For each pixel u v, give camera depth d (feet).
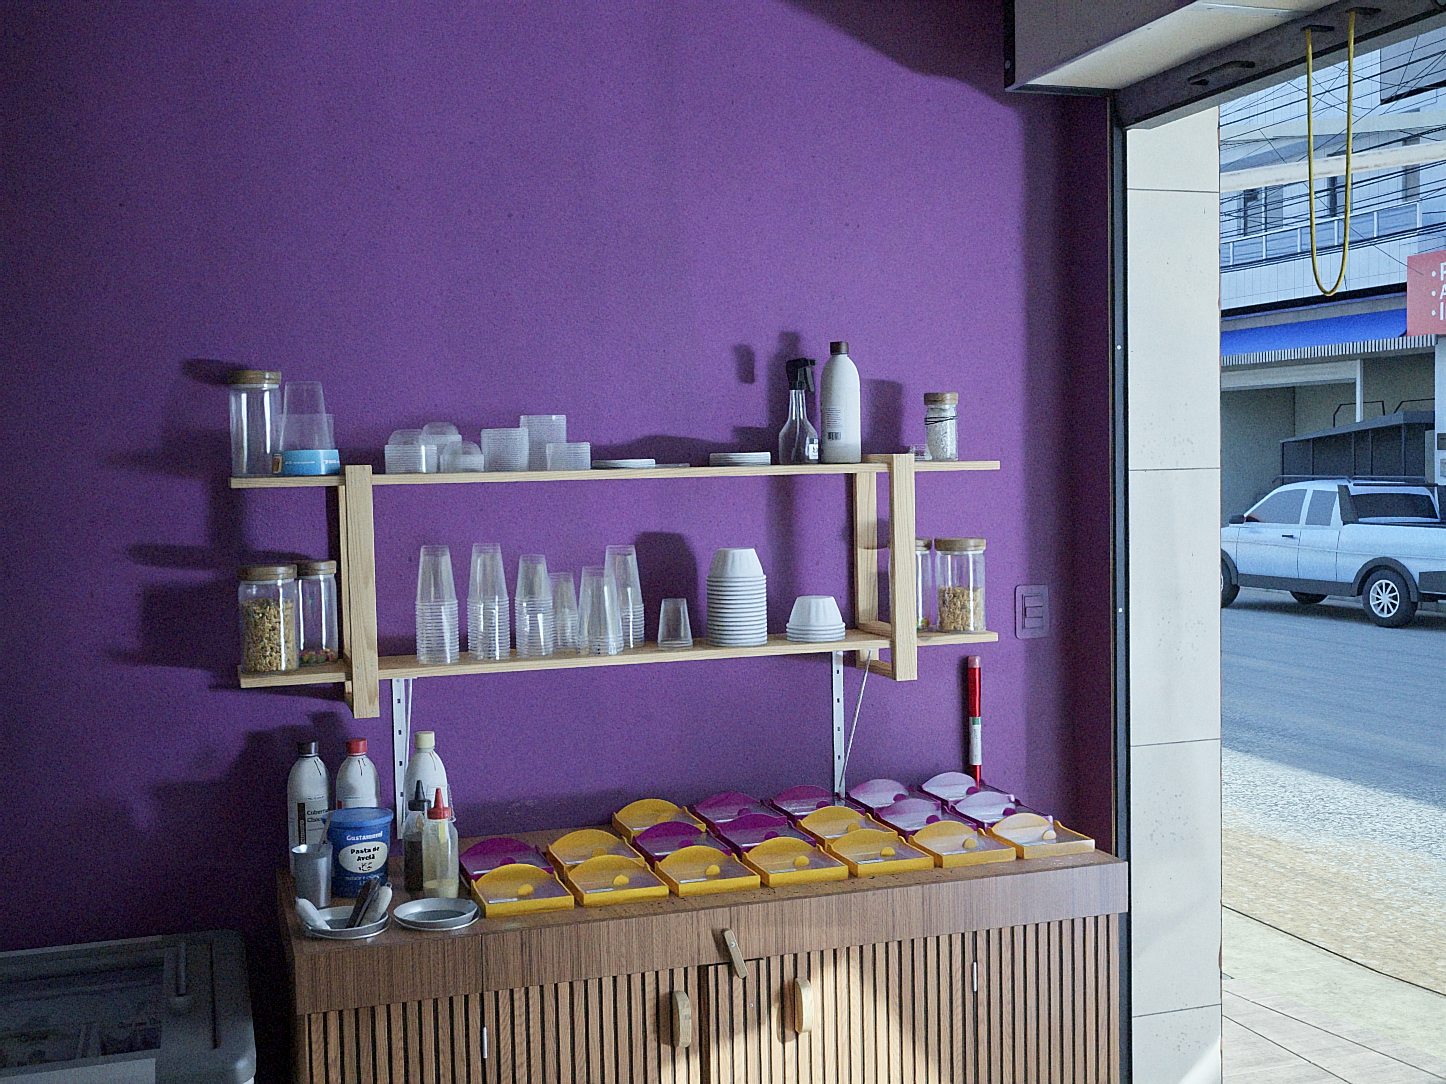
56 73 9.245
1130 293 10.975
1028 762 11.456
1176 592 11.202
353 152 9.788
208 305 9.566
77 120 9.292
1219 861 11.421
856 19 10.776
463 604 10.130
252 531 9.707
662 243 10.426
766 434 10.714
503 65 10.049
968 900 9.232
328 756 9.912
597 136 10.258
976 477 11.219
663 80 10.377
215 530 9.639
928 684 11.178
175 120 9.459
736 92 10.536
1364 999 16.505
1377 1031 15.606
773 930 8.860
